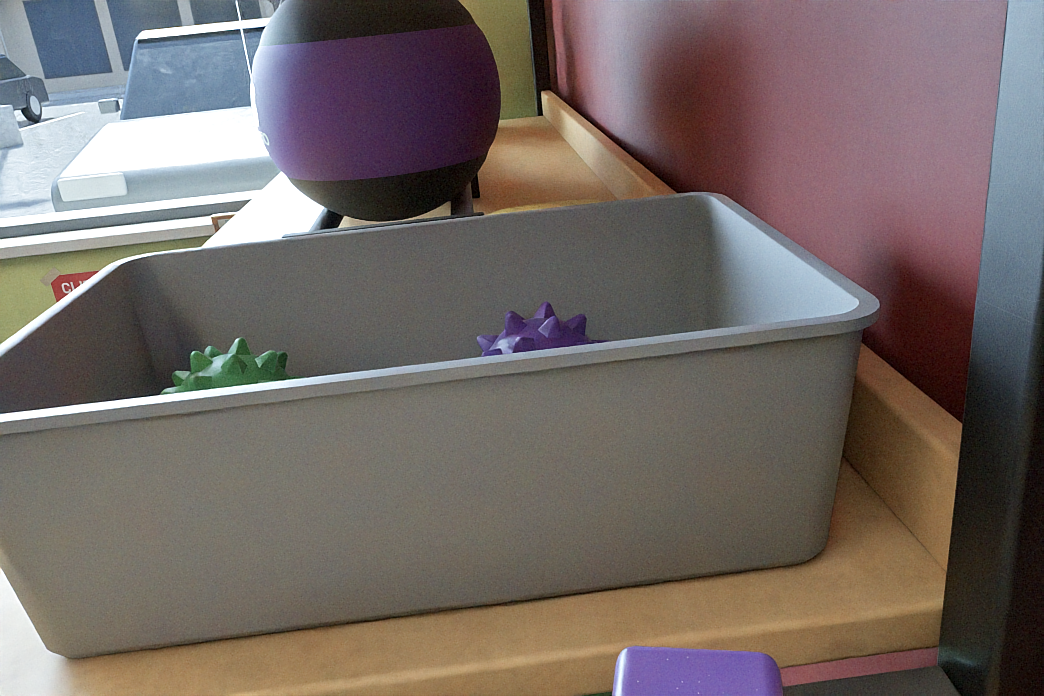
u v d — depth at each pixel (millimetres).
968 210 313
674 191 701
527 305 450
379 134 705
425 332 450
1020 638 253
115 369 392
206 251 429
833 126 420
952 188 322
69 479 265
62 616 288
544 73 1593
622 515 290
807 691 282
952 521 270
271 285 437
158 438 262
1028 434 227
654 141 827
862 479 360
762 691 78
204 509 274
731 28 557
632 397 270
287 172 766
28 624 322
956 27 307
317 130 708
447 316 449
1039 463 230
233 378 368
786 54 469
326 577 290
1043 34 201
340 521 281
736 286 400
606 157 927
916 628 288
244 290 436
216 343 444
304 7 709
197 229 1745
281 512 277
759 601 295
